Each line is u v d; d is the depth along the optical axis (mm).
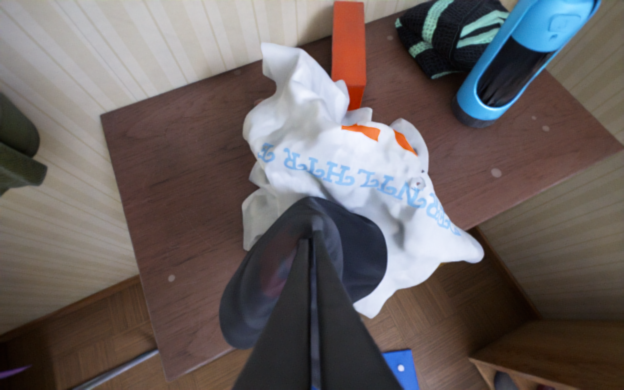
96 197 614
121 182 405
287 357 61
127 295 1108
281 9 435
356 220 263
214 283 355
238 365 1022
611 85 591
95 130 473
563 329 880
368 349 62
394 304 1099
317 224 135
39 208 568
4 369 999
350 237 266
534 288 1013
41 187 525
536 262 958
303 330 69
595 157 422
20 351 1036
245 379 56
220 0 386
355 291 282
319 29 496
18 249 648
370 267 271
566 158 421
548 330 922
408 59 492
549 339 863
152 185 403
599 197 698
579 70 631
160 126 440
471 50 461
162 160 418
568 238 817
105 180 582
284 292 84
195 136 433
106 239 775
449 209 392
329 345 64
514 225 980
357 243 266
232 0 393
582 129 440
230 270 360
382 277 279
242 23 427
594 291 810
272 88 468
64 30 339
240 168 414
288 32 474
